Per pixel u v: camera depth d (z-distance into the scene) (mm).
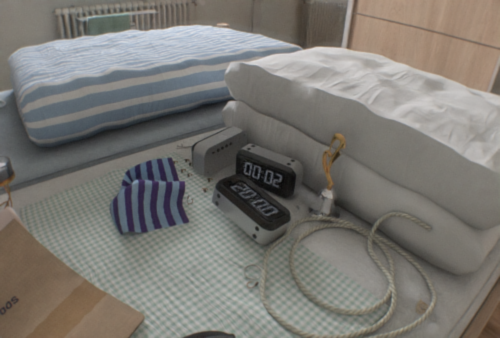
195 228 625
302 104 692
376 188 609
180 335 437
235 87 851
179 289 507
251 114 830
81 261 536
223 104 1149
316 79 736
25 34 2066
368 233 626
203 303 488
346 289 521
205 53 1076
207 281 523
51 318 435
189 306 482
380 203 609
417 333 456
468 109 626
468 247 494
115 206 602
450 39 1863
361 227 641
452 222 510
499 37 1647
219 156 775
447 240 522
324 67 767
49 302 453
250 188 644
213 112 1088
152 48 1142
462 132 527
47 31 2148
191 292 503
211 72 1013
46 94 763
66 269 496
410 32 2049
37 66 940
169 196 664
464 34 1789
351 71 795
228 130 808
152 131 955
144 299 486
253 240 607
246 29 3206
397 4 2051
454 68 1902
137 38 1314
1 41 1990
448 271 558
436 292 504
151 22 2428
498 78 1754
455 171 485
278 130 770
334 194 652
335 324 466
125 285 504
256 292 510
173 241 593
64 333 419
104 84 843
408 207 564
